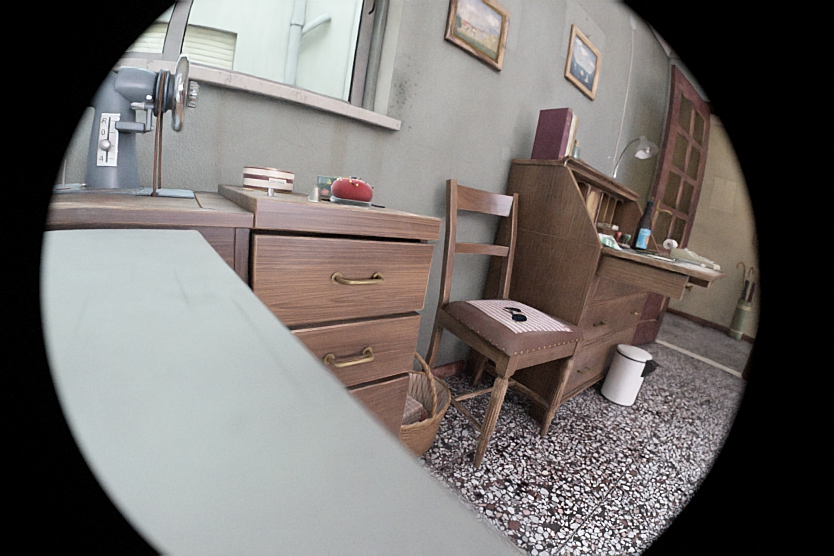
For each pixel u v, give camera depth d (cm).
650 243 164.1
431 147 108.6
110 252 19.1
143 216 29.8
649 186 251.1
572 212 113.9
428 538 5.4
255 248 37.9
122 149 42.3
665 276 91.6
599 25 146.1
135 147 45.1
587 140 167.8
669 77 223.7
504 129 126.7
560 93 141.6
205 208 34.9
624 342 166.0
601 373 155.7
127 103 41.0
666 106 231.4
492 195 125.1
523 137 135.0
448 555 5.1
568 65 137.0
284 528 5.1
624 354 144.5
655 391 165.0
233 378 9.1
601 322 128.7
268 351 11.0
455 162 116.9
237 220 35.5
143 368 8.6
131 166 44.5
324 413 8.4
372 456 7.2
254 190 56.3
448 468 98.0
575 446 114.7
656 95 215.1
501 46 111.3
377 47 95.1
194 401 7.8
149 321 11.4
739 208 301.2
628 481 97.7
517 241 133.7
